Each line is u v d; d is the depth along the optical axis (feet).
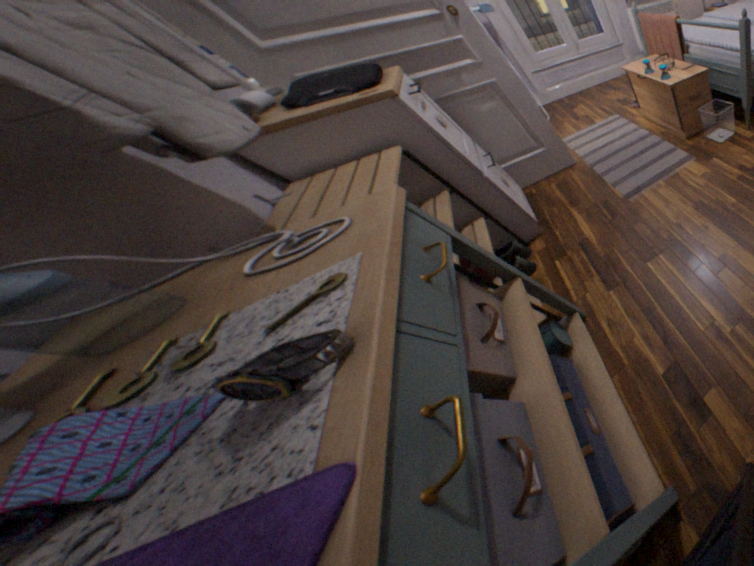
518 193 5.084
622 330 3.454
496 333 2.039
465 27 4.139
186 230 1.839
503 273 2.477
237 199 2.238
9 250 1.262
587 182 5.887
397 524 0.739
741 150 6.059
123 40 1.581
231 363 0.973
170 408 0.867
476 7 6.430
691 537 2.177
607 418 2.587
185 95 1.696
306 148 2.665
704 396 2.850
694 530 2.201
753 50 5.507
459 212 3.847
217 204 2.094
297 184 2.625
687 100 6.107
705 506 2.288
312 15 3.273
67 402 0.945
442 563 0.764
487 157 4.809
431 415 1.006
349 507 0.660
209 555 0.616
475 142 4.992
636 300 3.732
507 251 4.154
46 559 0.655
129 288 1.117
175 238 1.766
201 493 0.711
